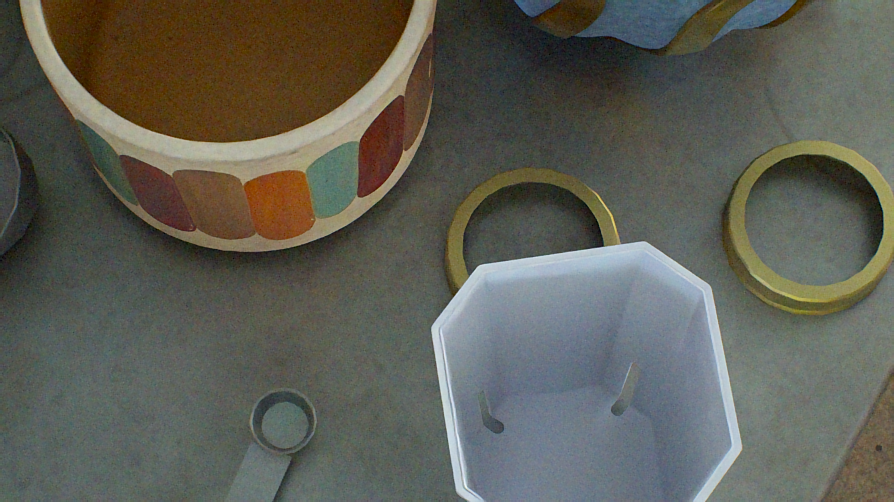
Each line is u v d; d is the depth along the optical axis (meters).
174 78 0.961
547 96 0.978
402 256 0.954
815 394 0.935
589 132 0.972
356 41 0.966
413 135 0.926
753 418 0.932
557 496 0.919
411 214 0.960
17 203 0.914
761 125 0.973
